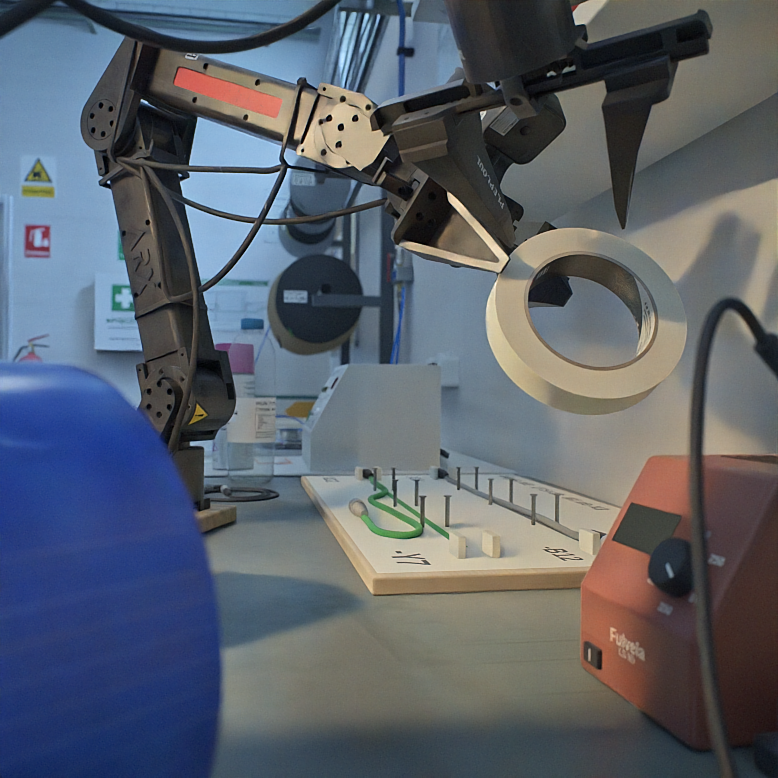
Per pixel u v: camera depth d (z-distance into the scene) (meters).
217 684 0.164
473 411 1.599
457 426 1.727
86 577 0.146
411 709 0.319
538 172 0.864
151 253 0.713
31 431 0.158
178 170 0.683
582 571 0.518
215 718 0.164
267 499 0.912
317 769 0.268
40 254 4.580
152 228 0.713
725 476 0.316
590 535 0.568
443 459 1.472
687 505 0.327
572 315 1.096
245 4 4.772
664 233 0.848
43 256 4.582
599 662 0.345
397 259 2.264
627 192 0.401
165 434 0.695
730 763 0.192
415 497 0.793
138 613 0.151
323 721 0.307
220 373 0.731
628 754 0.282
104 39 4.642
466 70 0.388
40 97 4.584
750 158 0.699
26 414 0.161
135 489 0.164
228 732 0.296
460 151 0.417
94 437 0.167
